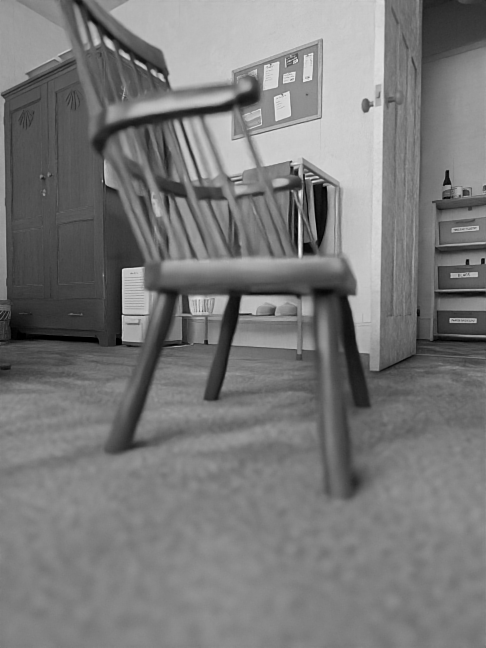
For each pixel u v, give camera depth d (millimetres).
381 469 672
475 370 1747
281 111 2651
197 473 654
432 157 3447
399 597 374
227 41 2864
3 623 342
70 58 2800
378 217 1621
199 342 3051
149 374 742
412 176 2148
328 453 579
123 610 357
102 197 2694
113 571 410
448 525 499
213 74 2934
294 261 614
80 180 2819
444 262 3424
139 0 3287
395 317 1853
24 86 3106
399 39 1800
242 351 2484
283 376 1581
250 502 557
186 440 816
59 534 477
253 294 1072
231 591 382
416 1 2131
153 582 394
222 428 898
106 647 318
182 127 1191
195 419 969
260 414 1016
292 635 331
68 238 2906
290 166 2095
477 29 3251
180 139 3110
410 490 594
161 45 3180
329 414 591
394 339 1847
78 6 926
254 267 631
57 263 2972
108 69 980
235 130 2839
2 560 428
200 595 376
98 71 915
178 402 1143
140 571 410
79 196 2829
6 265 3337
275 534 478
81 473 652
